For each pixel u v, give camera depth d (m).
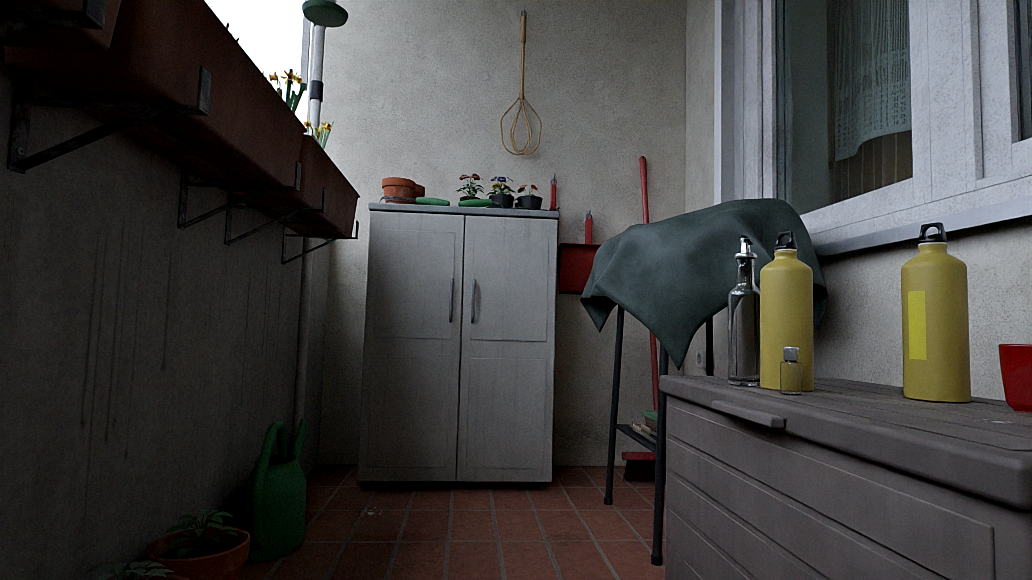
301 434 1.637
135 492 0.963
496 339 1.917
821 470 0.680
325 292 2.211
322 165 1.364
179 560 0.921
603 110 2.409
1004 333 0.964
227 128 0.847
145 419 0.986
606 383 2.328
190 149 0.888
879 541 0.582
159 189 1.005
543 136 2.377
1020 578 0.439
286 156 1.112
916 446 0.528
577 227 2.363
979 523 0.472
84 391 0.825
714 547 0.963
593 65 2.419
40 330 0.735
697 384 1.035
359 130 2.307
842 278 1.385
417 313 1.899
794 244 0.944
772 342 0.925
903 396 0.880
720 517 0.938
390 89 2.331
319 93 1.863
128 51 0.624
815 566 0.685
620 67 2.430
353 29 2.334
